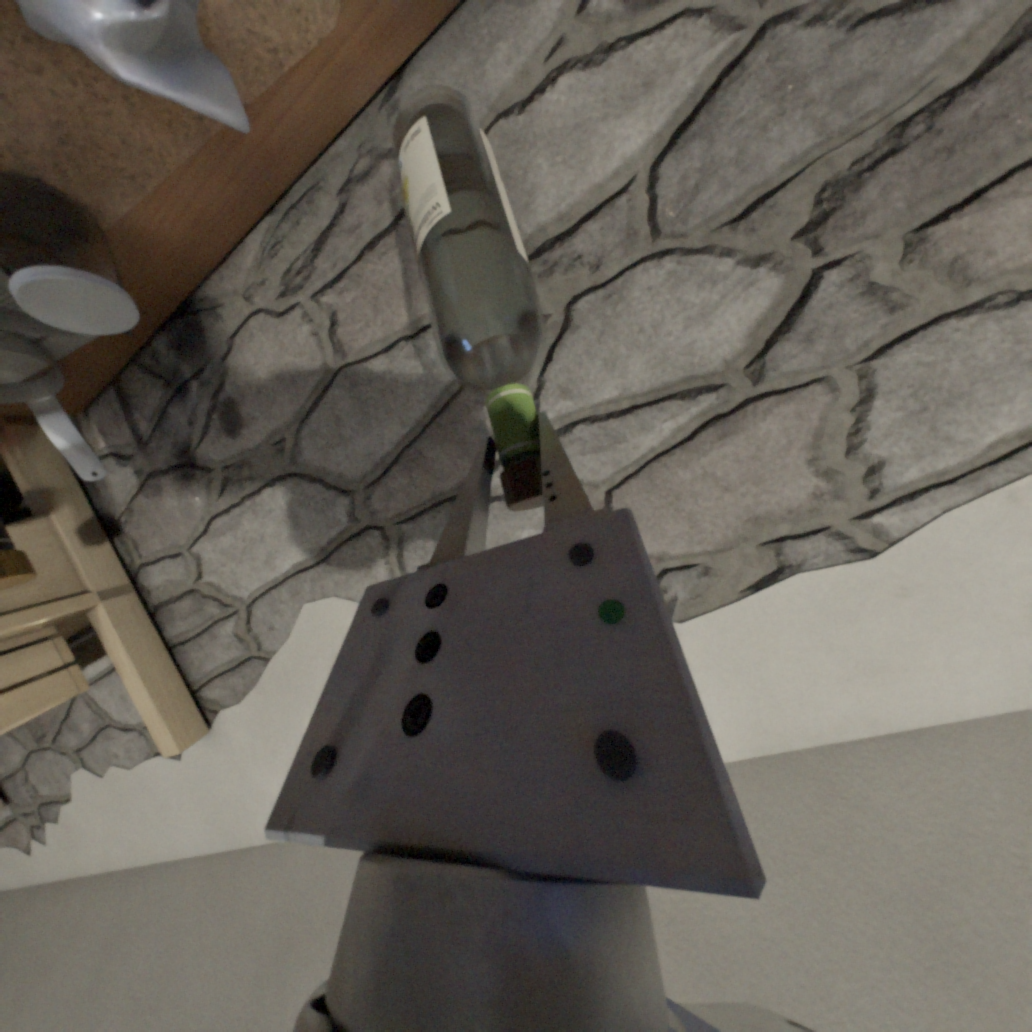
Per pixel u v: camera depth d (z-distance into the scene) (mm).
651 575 65
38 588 399
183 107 236
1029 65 190
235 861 497
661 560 283
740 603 271
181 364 392
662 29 230
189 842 541
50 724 605
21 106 206
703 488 267
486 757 56
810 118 217
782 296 235
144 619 463
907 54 202
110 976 495
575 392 281
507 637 71
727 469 260
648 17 231
